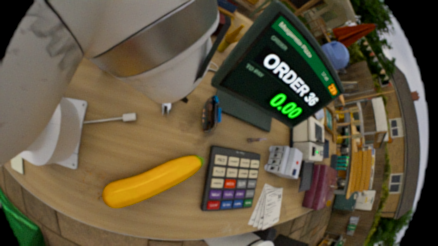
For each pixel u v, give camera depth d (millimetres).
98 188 181
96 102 192
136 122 224
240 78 207
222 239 662
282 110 260
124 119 209
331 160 606
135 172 216
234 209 294
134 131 222
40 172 113
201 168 269
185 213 246
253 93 231
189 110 269
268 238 564
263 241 548
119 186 171
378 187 1435
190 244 944
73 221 541
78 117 167
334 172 455
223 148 276
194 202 256
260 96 235
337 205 2455
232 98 300
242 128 319
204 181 269
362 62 2231
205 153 275
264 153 345
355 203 1893
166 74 69
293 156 298
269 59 170
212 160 263
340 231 2109
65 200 139
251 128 332
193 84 96
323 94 205
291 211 397
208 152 278
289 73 184
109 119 198
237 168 286
